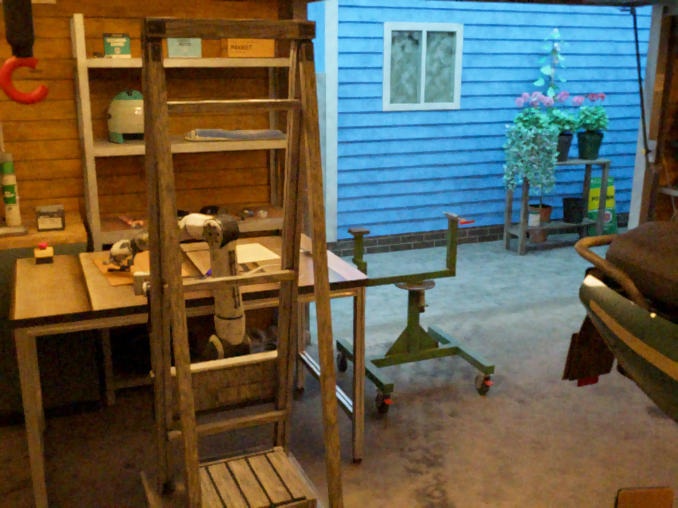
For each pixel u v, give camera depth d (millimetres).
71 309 2491
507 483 2931
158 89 1902
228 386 2545
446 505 2787
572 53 6548
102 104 3620
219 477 2371
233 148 3467
